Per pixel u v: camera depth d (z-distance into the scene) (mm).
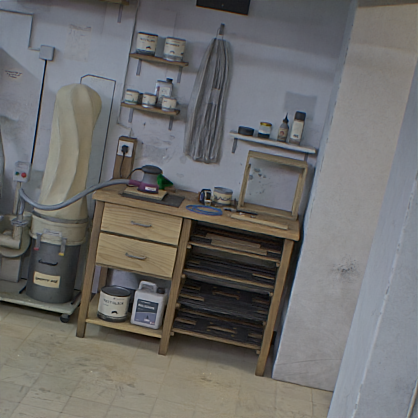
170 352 5371
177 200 5206
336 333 5103
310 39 5176
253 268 5482
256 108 5348
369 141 4740
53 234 5367
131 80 5396
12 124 5582
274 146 5406
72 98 5125
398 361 2861
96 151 5565
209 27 5234
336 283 5012
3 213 5775
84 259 5799
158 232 5052
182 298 5260
